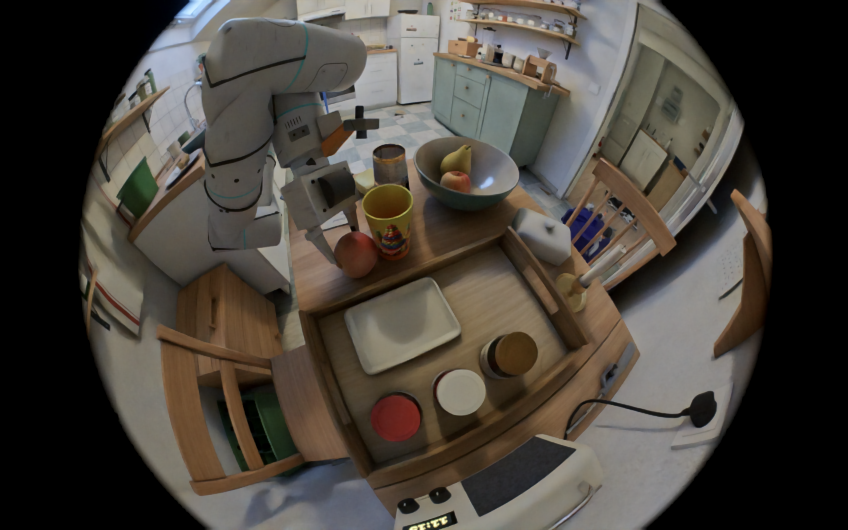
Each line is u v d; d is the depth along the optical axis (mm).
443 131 2189
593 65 737
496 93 1318
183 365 199
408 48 1894
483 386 223
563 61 924
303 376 520
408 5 1589
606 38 479
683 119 863
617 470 88
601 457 137
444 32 1741
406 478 209
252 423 591
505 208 503
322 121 242
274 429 563
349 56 177
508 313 357
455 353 320
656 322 339
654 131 1494
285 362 534
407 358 300
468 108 1692
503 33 1167
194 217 459
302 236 435
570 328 302
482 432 254
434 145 493
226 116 119
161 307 408
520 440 242
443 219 472
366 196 329
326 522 165
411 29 1653
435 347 312
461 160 448
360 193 510
